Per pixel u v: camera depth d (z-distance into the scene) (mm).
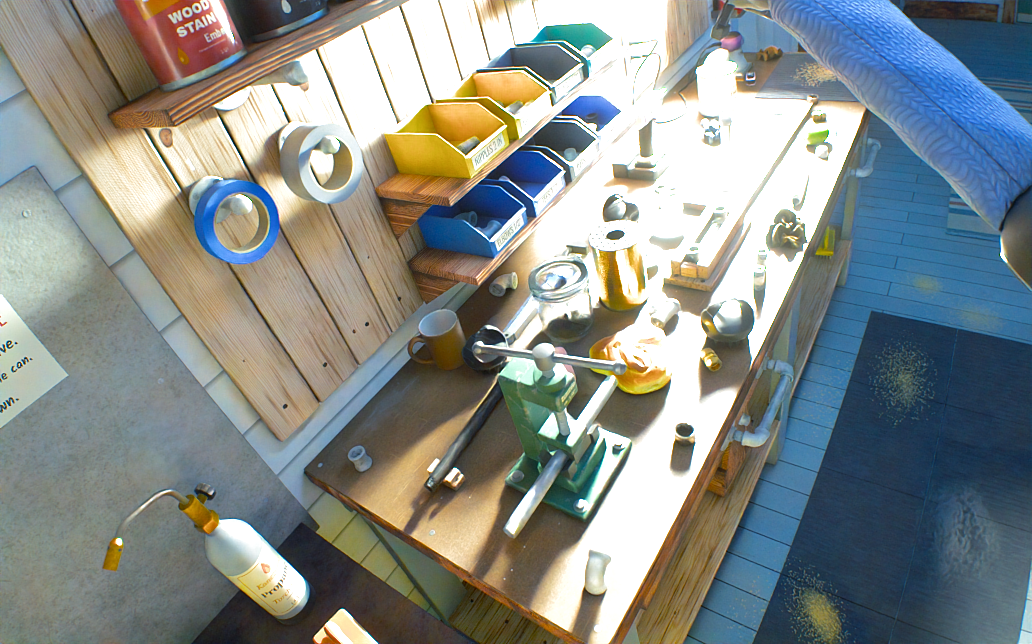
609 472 852
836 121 1471
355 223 988
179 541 860
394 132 989
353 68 913
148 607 836
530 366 794
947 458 1586
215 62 607
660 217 1341
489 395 1006
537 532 825
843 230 2084
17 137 597
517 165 1194
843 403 1832
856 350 1980
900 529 1483
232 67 617
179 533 858
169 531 843
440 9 1030
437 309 1232
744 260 1150
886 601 1360
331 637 782
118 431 754
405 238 1087
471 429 962
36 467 676
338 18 674
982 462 1541
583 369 1041
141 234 719
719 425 879
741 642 1401
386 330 1101
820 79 1672
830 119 1486
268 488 975
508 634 1367
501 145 972
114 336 726
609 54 1176
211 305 818
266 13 673
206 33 590
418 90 1030
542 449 844
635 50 1606
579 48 1237
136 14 558
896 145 2865
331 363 1015
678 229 1257
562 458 827
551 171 1154
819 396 1884
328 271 966
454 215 1165
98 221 690
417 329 1197
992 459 1537
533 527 832
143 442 786
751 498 1688
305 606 890
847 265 2164
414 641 829
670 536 776
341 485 984
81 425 713
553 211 1487
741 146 1454
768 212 1248
